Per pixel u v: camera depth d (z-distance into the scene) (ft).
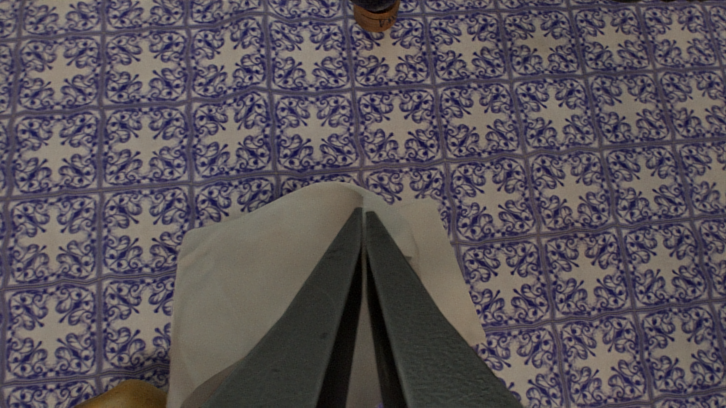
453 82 0.940
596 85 0.965
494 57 0.960
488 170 0.905
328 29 0.944
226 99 0.885
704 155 0.951
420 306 0.228
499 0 0.991
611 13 1.008
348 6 0.959
